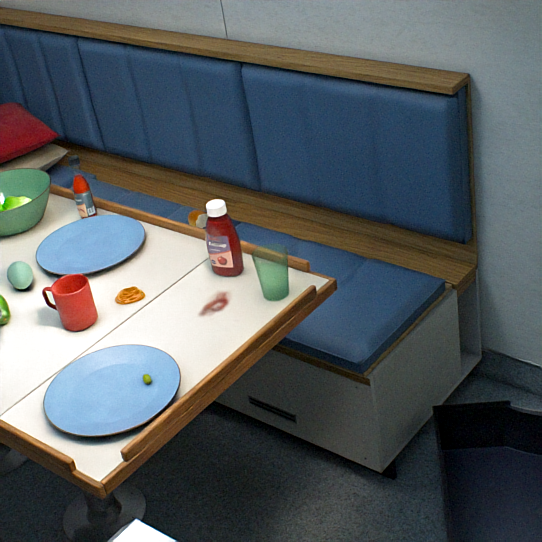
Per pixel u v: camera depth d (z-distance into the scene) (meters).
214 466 2.796
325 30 2.662
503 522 2.471
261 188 3.068
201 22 2.946
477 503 2.535
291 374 2.613
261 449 2.826
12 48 3.498
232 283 2.207
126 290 2.217
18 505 2.782
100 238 2.447
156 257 2.348
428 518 2.522
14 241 2.519
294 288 2.155
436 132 2.490
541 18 2.247
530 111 2.388
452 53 2.445
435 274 2.714
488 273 2.731
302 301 2.080
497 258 2.684
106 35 3.113
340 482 2.672
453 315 2.692
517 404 2.824
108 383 1.955
